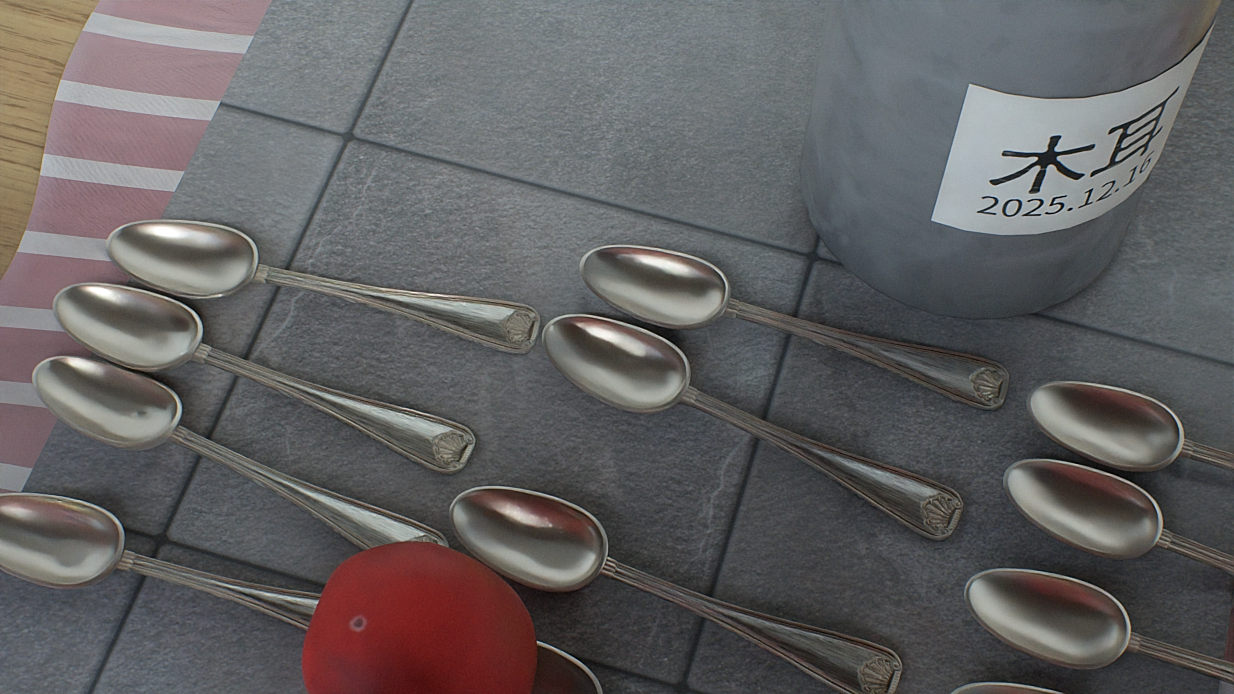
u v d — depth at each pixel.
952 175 0.631
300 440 0.665
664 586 0.635
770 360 0.686
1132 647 0.629
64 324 0.673
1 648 0.624
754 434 0.665
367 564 0.574
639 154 0.729
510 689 0.570
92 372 0.670
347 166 0.722
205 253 0.698
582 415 0.673
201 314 0.688
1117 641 0.632
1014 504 0.650
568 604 0.638
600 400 0.668
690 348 0.688
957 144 0.619
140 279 0.685
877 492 0.657
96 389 0.669
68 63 0.744
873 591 0.644
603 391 0.673
